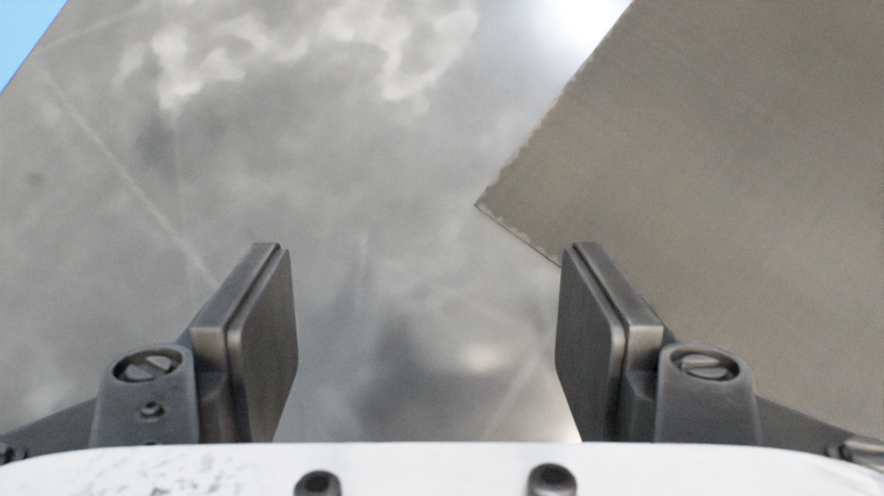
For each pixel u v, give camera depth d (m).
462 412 0.206
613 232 0.210
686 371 0.089
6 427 0.220
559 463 0.053
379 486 0.055
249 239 0.225
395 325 0.214
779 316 0.200
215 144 0.233
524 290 0.212
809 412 0.194
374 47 0.235
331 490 0.050
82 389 0.220
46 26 0.250
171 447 0.062
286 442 0.210
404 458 0.059
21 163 0.240
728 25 0.220
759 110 0.214
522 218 0.214
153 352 0.093
